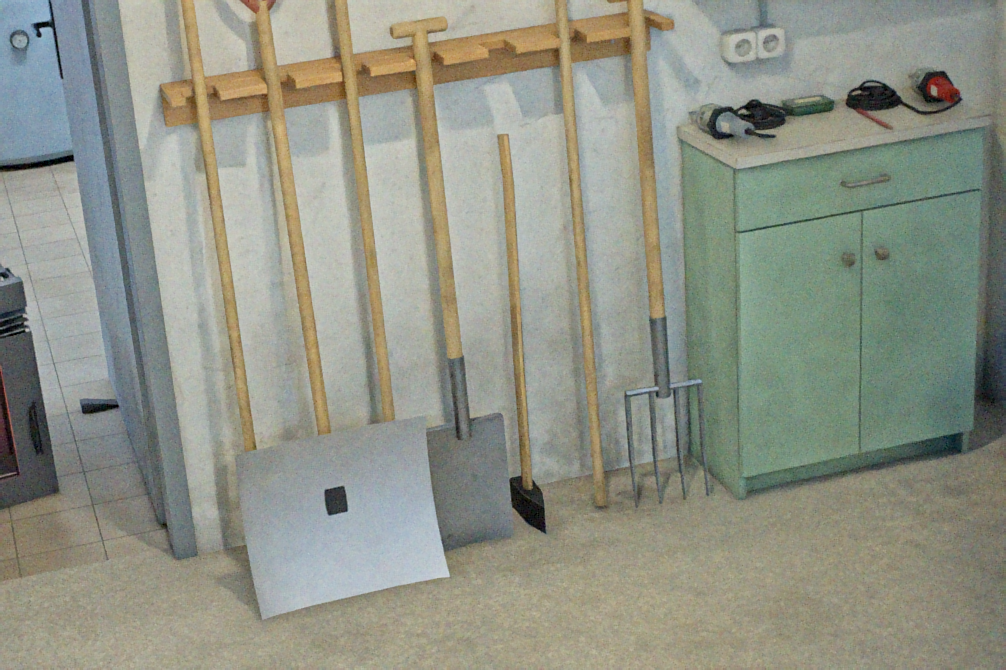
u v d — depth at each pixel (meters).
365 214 3.699
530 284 3.987
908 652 3.356
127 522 4.202
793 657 3.380
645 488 4.094
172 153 3.690
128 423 4.596
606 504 4.040
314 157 3.766
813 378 3.906
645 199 3.821
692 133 3.871
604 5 3.806
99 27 3.557
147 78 3.625
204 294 3.811
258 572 3.730
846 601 3.548
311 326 3.689
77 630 3.752
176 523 3.967
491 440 3.880
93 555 4.063
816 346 3.880
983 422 4.233
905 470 4.045
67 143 7.305
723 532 3.862
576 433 4.146
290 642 3.619
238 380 3.732
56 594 3.909
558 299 4.017
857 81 4.011
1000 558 3.642
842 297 3.853
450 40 3.731
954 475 3.999
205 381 3.880
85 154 4.374
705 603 3.595
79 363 5.202
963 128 3.771
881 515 3.861
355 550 3.788
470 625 3.609
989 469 4.008
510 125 3.847
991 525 3.772
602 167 3.933
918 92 3.931
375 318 3.767
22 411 4.287
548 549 3.871
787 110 3.888
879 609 3.508
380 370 3.802
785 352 3.866
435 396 4.026
